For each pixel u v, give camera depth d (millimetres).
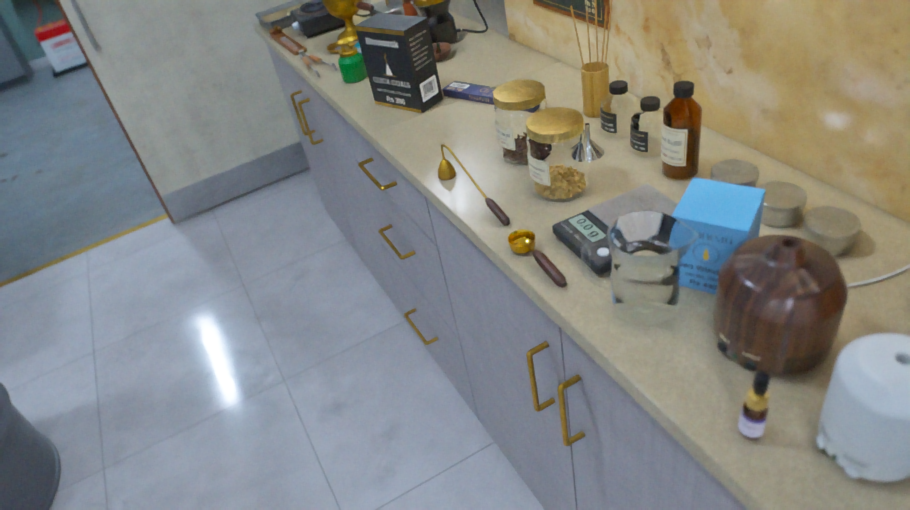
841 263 828
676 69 1152
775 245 671
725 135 1113
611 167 1097
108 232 3034
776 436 653
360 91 1538
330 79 1633
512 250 955
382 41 1326
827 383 691
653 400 715
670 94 1195
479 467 1710
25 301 2696
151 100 2663
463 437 1794
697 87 1125
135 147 2725
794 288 651
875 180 885
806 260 666
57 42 5143
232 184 3019
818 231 830
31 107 4744
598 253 891
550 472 1290
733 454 646
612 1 1228
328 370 2083
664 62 1173
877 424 543
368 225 1921
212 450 1902
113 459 1935
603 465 1000
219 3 2605
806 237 856
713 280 812
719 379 721
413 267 1614
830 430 601
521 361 1150
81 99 4663
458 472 1709
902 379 533
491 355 1312
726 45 1025
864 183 903
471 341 1409
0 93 5199
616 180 1064
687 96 954
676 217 784
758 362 702
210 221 2947
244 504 1737
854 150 896
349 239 2385
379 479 1732
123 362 2280
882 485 591
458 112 1359
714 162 1058
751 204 778
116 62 2528
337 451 1827
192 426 1989
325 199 2507
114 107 2606
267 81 2861
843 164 922
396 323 2204
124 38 2499
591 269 903
